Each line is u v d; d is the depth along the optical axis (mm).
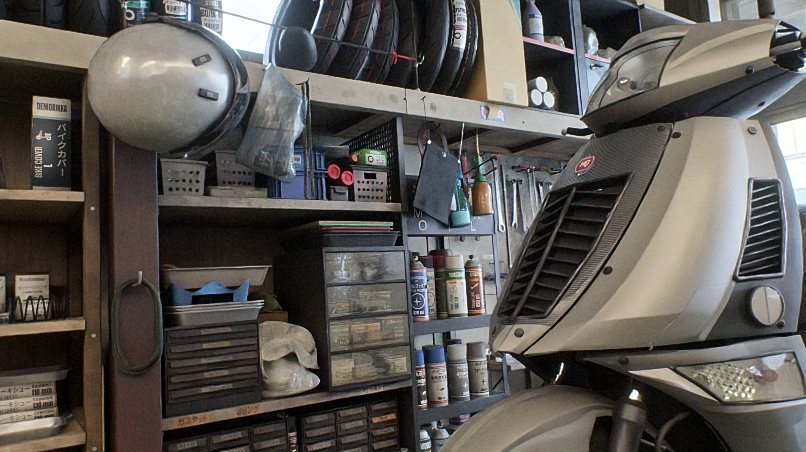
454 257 1929
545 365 1082
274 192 1506
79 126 1574
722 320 807
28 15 1271
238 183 1614
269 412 1456
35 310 1315
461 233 1935
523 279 947
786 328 823
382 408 1658
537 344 818
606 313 782
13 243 1493
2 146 1505
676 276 779
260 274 1491
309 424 1529
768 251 865
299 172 1553
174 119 1065
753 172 880
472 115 1866
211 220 1641
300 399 1459
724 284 801
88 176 1250
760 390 831
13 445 1120
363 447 1608
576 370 1186
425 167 1714
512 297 946
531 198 2555
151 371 1236
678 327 774
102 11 1337
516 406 838
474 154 2450
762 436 797
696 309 774
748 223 837
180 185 1377
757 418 784
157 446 1225
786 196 881
